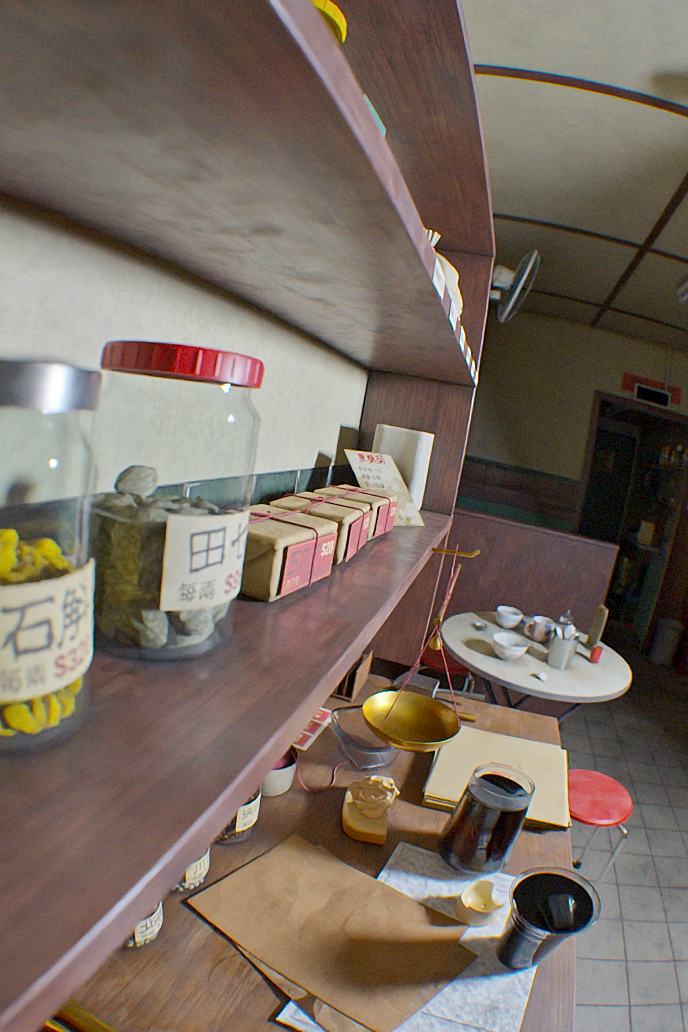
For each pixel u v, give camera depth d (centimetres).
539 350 394.1
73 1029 25.9
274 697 27.1
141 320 39.1
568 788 139.3
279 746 24.3
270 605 40.4
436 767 79.4
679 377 357.6
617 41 75.9
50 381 15.5
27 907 10.5
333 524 49.0
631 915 124.2
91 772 17.8
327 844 61.4
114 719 21.8
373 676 114.8
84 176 20.8
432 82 40.3
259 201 24.5
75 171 20.1
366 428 107.0
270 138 17.1
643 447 603.2
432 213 78.7
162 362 24.8
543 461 406.7
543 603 256.0
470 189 65.8
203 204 25.4
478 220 77.1
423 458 94.6
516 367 402.4
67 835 14.1
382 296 42.8
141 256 36.5
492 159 169.1
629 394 375.0
